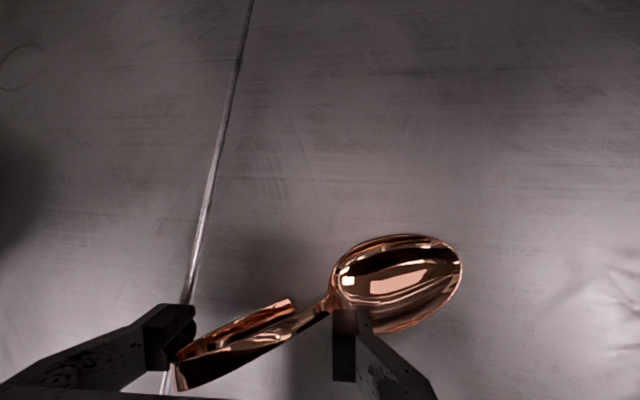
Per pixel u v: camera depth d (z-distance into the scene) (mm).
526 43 129
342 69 144
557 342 91
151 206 139
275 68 153
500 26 135
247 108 148
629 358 87
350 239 115
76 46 195
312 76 146
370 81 139
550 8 133
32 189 158
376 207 117
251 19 170
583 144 110
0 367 126
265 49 159
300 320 83
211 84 158
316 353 104
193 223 132
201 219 132
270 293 114
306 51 153
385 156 124
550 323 93
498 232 105
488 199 110
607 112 112
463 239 107
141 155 151
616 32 122
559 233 101
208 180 138
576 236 100
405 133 126
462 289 102
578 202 104
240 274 119
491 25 136
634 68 116
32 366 62
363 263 108
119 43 187
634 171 103
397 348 99
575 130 112
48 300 133
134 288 127
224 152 141
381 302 103
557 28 128
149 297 124
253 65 157
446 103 127
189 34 176
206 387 107
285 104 144
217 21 175
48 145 168
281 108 144
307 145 134
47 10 217
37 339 127
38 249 144
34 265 141
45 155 165
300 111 141
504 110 121
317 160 130
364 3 156
